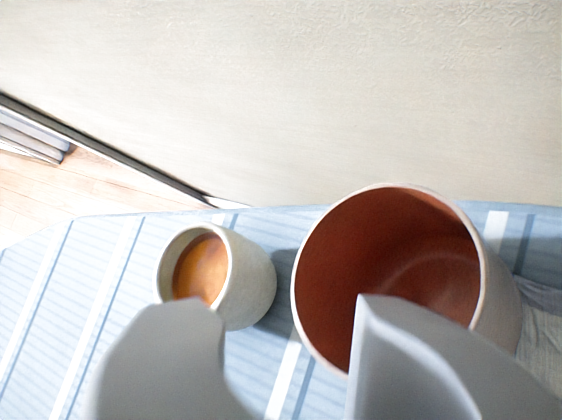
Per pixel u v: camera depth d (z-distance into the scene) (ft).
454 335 0.355
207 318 0.376
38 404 1.255
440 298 0.805
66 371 1.239
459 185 1.736
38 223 6.803
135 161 4.096
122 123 2.759
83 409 0.255
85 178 6.547
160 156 3.455
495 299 0.552
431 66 1.020
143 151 3.500
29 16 1.567
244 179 3.177
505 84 0.989
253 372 0.955
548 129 1.110
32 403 1.269
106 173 6.320
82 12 1.384
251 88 1.508
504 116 1.122
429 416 0.327
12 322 1.427
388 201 0.686
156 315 0.390
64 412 1.196
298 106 1.519
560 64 0.864
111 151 3.894
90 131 3.443
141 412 0.245
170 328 0.356
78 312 1.286
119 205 5.986
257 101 1.606
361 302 0.452
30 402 1.274
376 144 1.614
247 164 2.669
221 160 2.816
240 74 1.427
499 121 1.155
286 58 1.219
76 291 1.318
